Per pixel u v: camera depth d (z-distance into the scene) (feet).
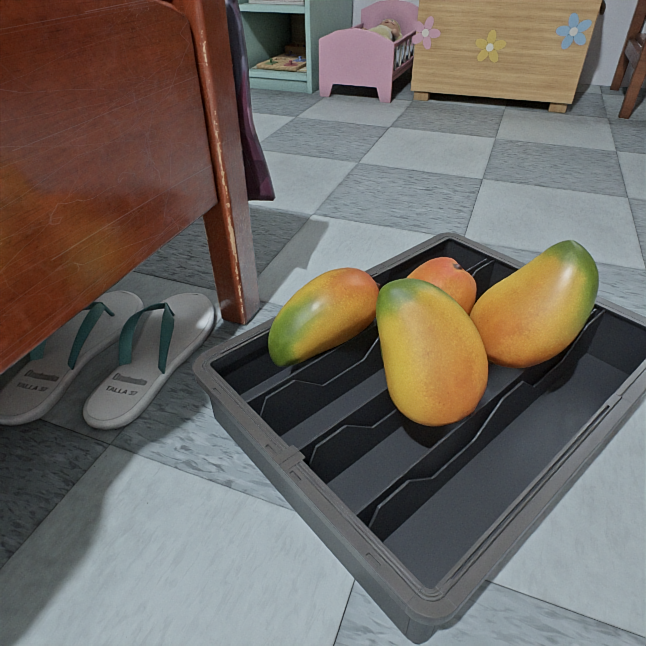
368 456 1.666
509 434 1.733
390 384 1.475
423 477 1.470
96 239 1.326
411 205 3.269
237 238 1.998
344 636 1.264
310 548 1.447
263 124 4.706
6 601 1.339
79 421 1.835
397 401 1.468
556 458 1.363
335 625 1.285
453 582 1.105
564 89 4.745
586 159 3.900
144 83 1.366
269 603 1.329
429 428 1.758
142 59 1.339
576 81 4.671
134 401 1.843
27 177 1.094
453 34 4.808
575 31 4.446
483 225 3.035
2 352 1.131
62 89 1.128
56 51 1.093
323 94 5.464
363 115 4.907
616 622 1.283
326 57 5.216
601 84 5.773
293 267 2.672
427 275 1.661
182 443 1.751
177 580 1.378
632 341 1.892
